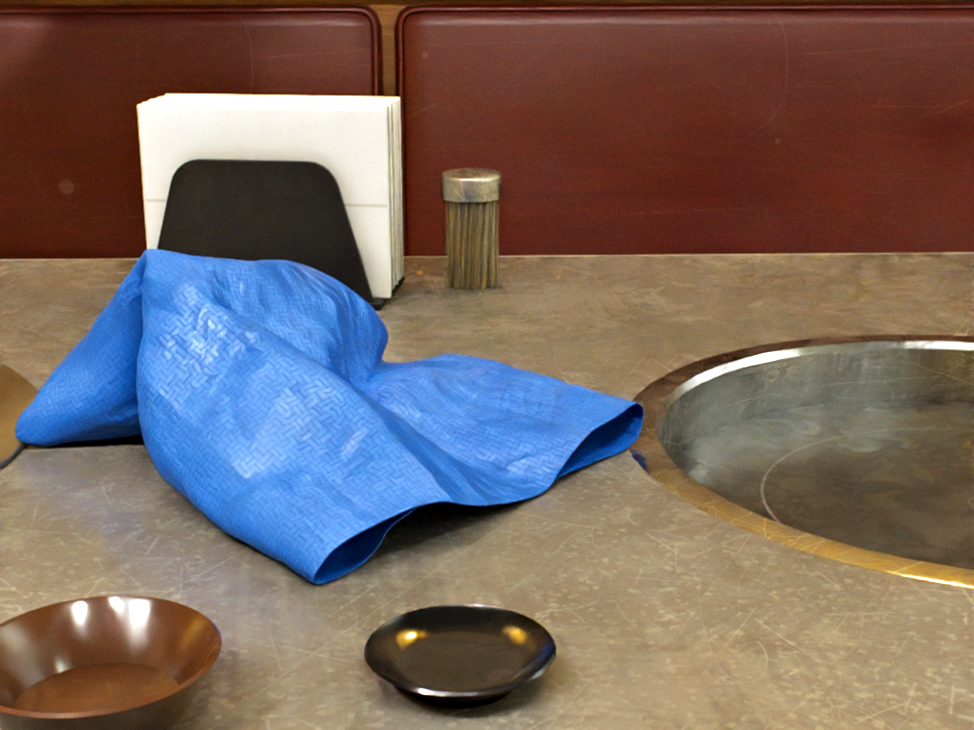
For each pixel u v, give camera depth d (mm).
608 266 1081
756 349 879
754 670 514
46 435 718
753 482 775
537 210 1492
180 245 970
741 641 534
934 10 1476
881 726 479
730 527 631
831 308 968
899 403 896
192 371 648
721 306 974
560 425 695
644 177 1490
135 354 703
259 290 690
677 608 559
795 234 1510
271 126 951
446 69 1472
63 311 967
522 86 1473
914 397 901
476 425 705
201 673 461
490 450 690
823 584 578
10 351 882
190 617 501
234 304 677
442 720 483
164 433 643
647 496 664
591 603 563
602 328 925
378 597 569
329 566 593
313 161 953
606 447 720
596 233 1500
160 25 1461
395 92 1488
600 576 586
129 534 626
